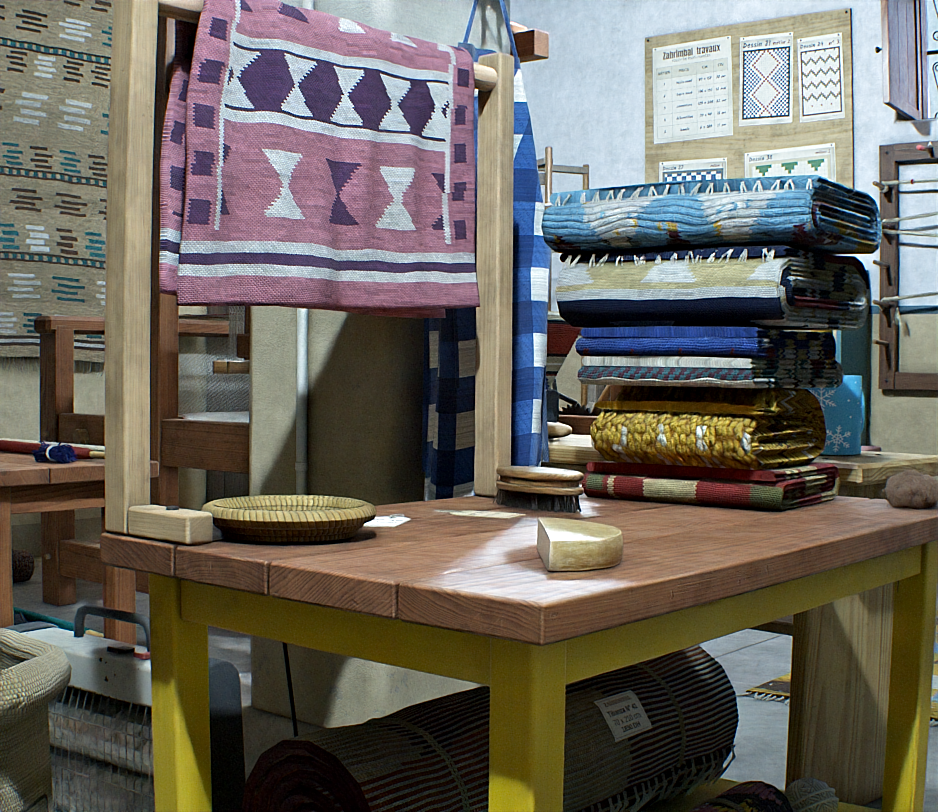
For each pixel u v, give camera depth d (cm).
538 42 392.8
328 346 191.0
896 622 164.7
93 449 264.3
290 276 141.1
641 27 594.9
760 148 556.9
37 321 370.1
